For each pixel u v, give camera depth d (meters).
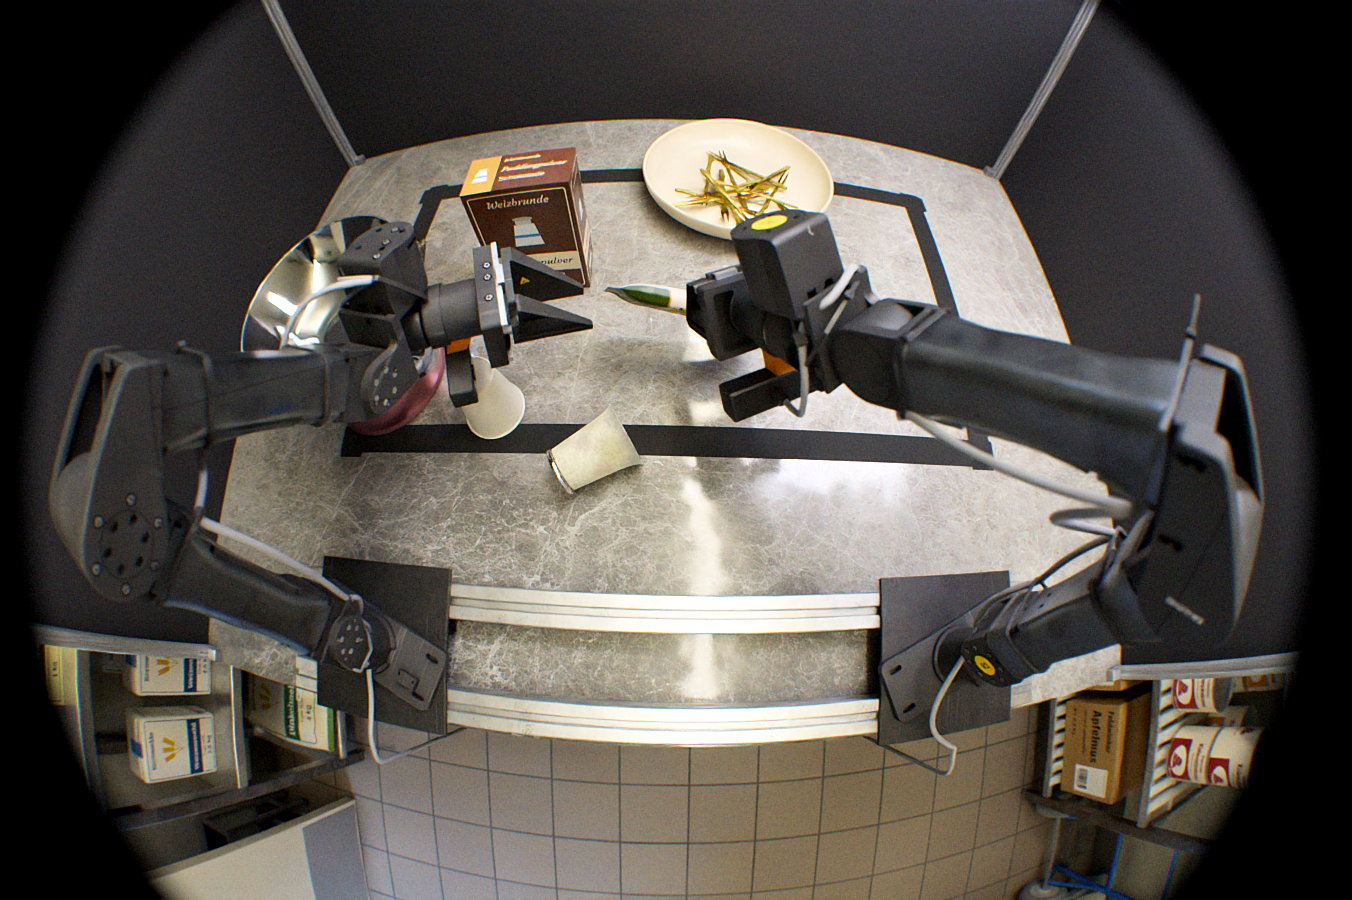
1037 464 0.595
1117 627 0.200
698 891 1.159
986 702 0.464
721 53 0.633
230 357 0.218
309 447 0.599
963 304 0.670
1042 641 0.280
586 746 1.299
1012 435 0.220
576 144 0.765
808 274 0.318
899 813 1.218
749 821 1.230
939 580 0.507
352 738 1.269
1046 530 0.568
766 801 1.249
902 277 0.680
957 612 0.496
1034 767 1.227
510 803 1.238
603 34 0.595
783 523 0.573
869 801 1.236
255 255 0.579
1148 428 0.136
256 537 0.560
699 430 0.604
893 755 1.278
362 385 0.340
